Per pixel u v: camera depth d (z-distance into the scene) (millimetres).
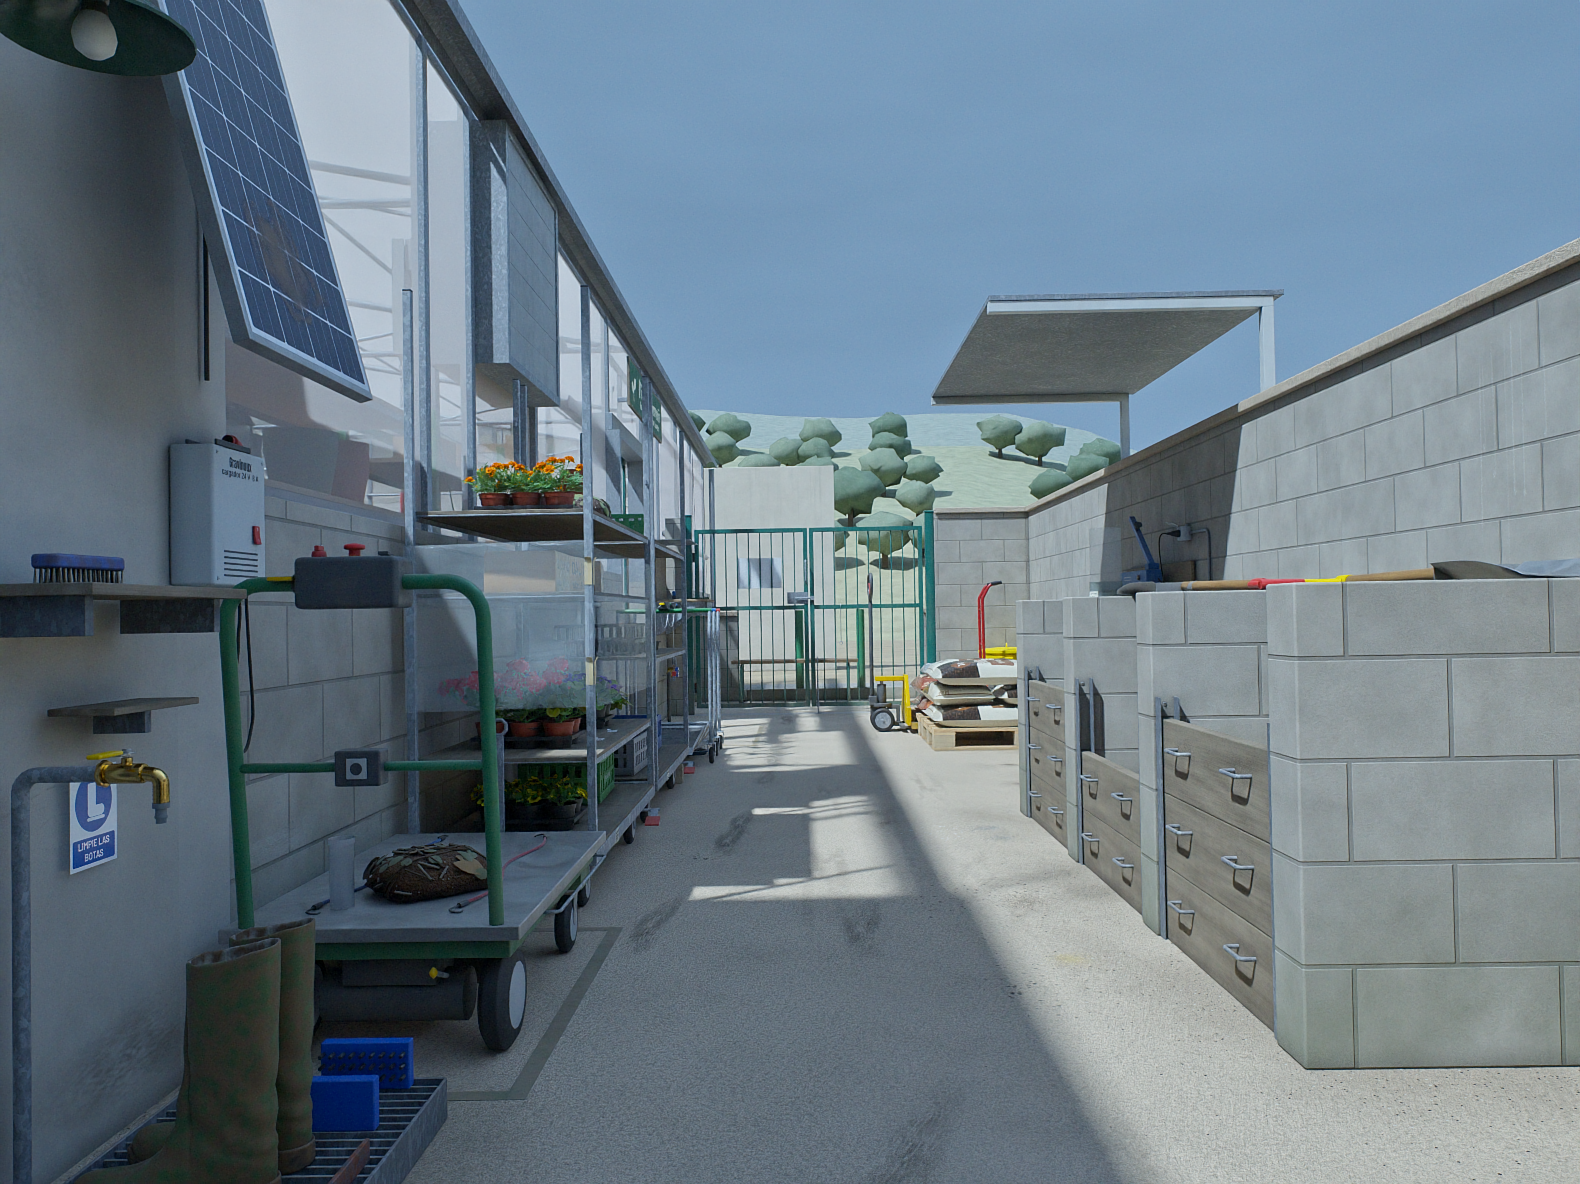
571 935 3105
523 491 3833
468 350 4647
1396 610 2255
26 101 1862
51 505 1906
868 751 7549
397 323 3861
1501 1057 2238
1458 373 3603
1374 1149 1914
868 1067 2296
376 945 2317
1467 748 2249
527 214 5107
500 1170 1893
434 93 4299
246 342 1925
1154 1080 2209
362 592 2189
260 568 2447
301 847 2827
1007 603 10446
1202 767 2849
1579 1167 1841
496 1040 2353
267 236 2113
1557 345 3131
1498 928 2242
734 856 4330
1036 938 3179
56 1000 1897
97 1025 2005
